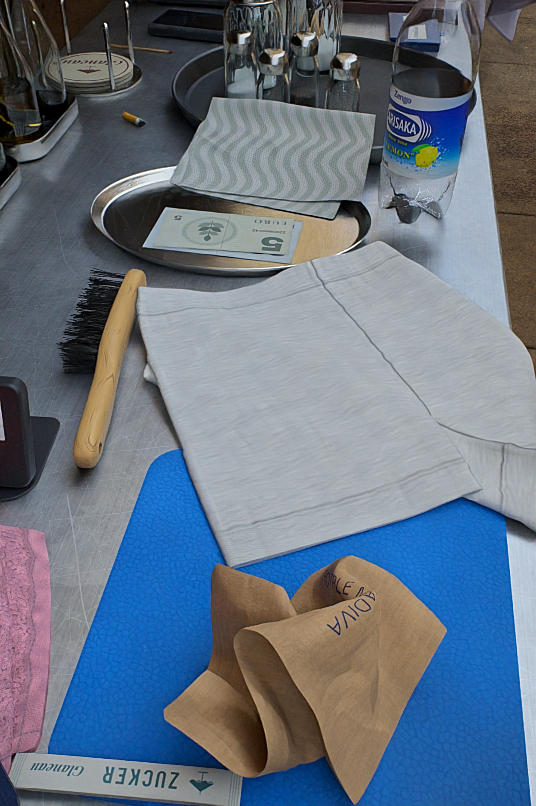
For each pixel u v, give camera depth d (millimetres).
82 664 386
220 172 758
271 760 305
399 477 469
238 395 522
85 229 701
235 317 596
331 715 327
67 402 531
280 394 523
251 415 507
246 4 858
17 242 683
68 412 524
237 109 803
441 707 372
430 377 548
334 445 487
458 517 458
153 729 362
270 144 772
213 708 334
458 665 388
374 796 341
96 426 478
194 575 425
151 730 362
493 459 486
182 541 442
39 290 629
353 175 741
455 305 602
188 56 1035
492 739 361
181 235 683
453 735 362
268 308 610
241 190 742
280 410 509
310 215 715
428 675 384
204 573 426
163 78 976
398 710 367
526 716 372
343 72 775
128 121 877
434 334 585
